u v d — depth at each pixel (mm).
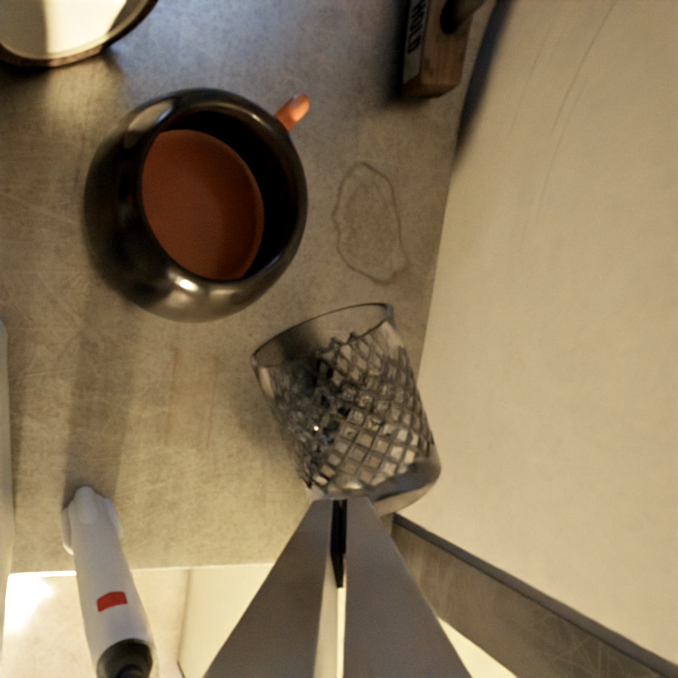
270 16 281
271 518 333
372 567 113
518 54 311
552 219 274
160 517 307
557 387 264
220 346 302
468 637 302
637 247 241
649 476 228
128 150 211
